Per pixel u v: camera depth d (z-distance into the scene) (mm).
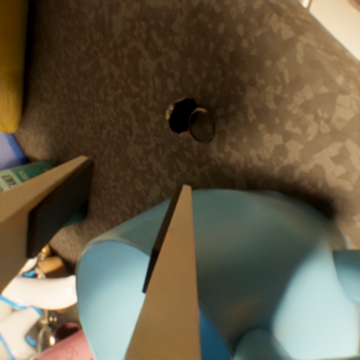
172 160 226
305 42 141
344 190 144
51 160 384
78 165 94
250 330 92
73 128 328
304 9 161
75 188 91
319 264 111
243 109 172
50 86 342
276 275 104
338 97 136
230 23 165
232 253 107
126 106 250
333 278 111
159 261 63
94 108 287
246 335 90
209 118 176
